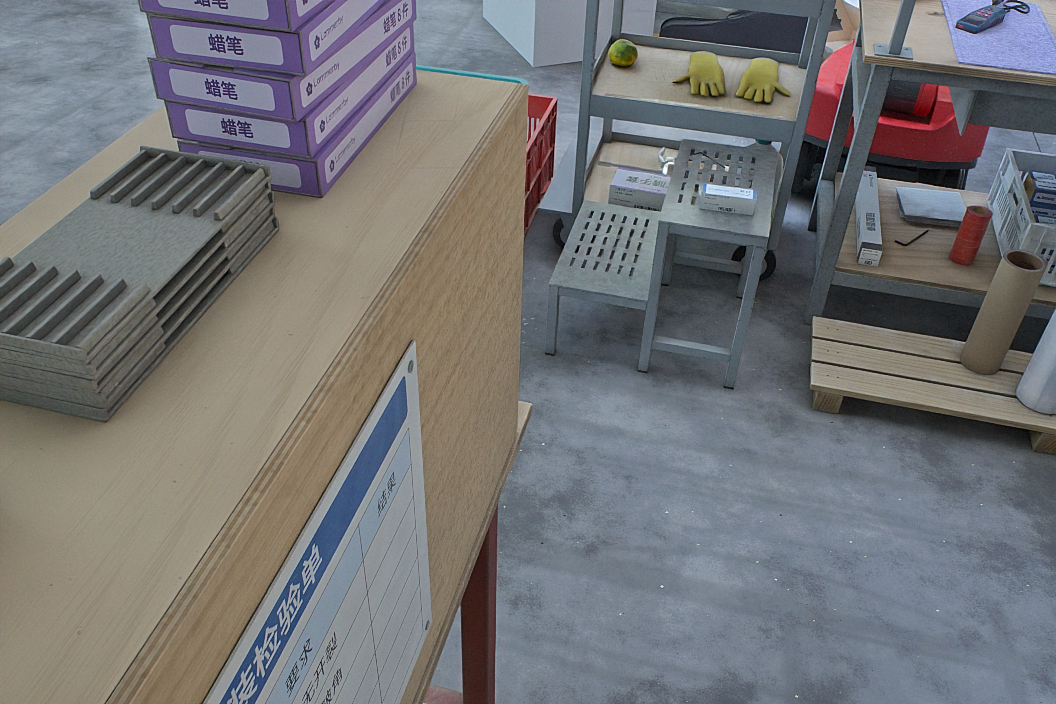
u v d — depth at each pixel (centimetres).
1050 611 179.3
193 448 43.1
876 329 235.2
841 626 175.3
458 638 170.8
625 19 382.5
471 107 72.7
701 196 205.9
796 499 199.9
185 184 54.2
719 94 245.3
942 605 179.7
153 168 55.2
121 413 44.7
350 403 49.4
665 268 257.4
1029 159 253.1
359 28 62.6
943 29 213.4
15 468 41.8
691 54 261.5
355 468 51.3
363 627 58.2
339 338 49.7
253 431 44.1
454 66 378.4
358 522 53.5
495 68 378.1
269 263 55.1
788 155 232.5
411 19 70.7
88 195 60.6
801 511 197.3
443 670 165.6
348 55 61.9
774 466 207.4
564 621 174.3
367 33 64.0
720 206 206.4
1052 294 229.6
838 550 189.4
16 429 43.7
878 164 298.2
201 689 38.4
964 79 200.4
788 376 231.9
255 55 55.7
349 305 52.1
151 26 56.1
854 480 204.8
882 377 220.5
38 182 295.5
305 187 60.9
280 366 47.8
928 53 201.4
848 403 224.6
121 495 40.7
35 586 36.9
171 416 44.7
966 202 264.3
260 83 56.2
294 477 43.9
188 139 60.9
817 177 313.6
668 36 396.2
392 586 63.1
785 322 249.4
